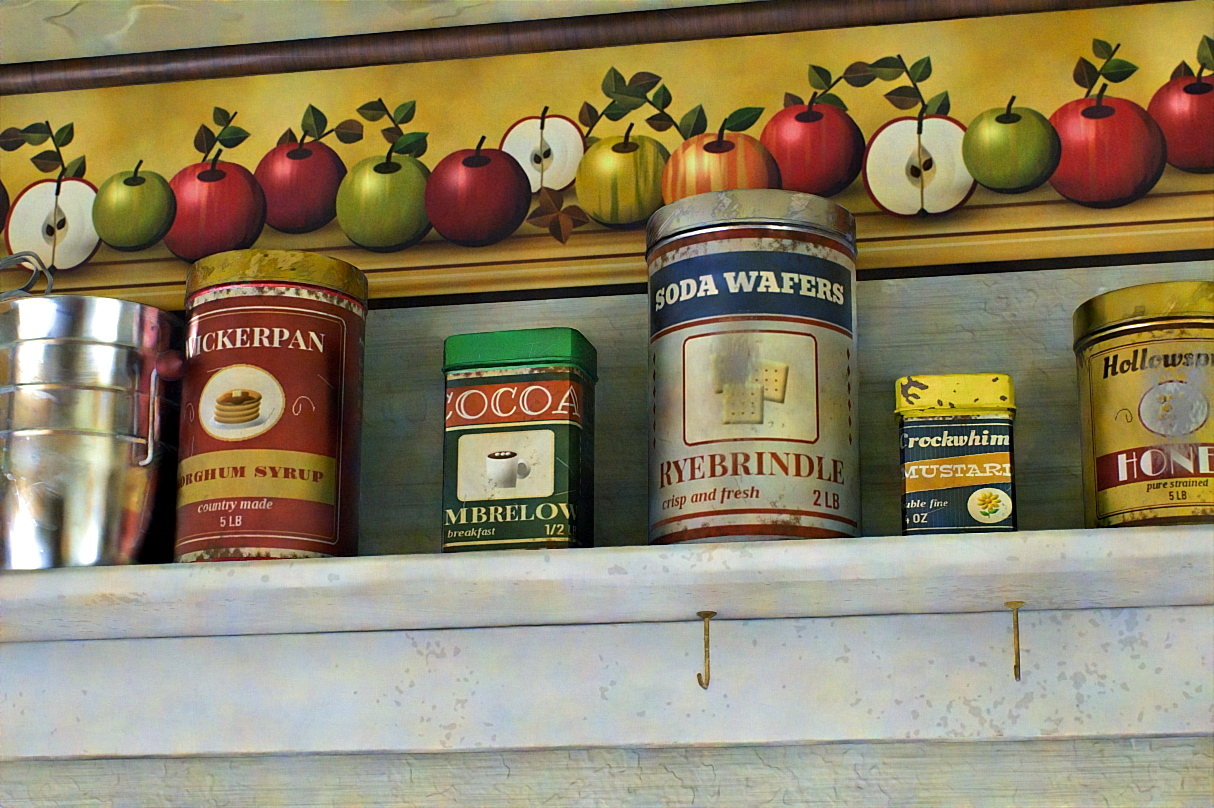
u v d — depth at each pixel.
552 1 1.341
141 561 1.253
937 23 1.328
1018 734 1.198
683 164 1.337
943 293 1.286
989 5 1.316
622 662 1.249
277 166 1.389
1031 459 1.253
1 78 1.430
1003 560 1.112
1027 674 1.205
